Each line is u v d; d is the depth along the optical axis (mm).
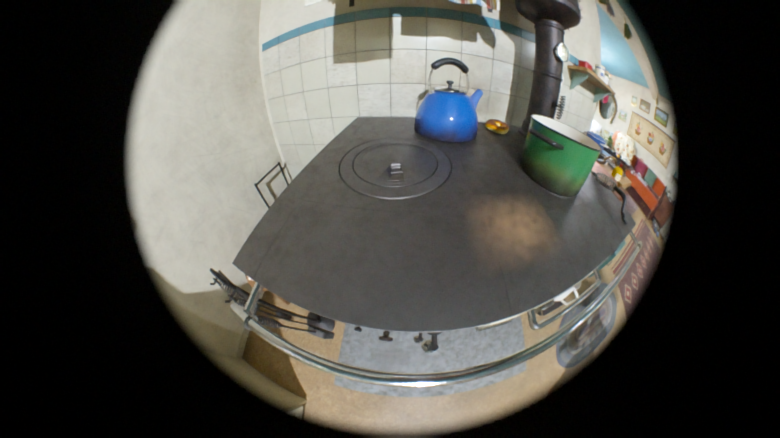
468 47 516
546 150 214
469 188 246
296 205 206
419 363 309
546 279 94
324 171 288
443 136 394
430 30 496
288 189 236
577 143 154
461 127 378
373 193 240
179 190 170
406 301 107
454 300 104
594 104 476
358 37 525
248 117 582
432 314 95
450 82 396
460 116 371
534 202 203
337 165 307
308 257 138
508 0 354
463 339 402
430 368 276
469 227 180
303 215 191
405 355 355
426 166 306
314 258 139
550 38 257
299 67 590
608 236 86
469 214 199
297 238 158
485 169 294
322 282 116
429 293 114
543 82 354
